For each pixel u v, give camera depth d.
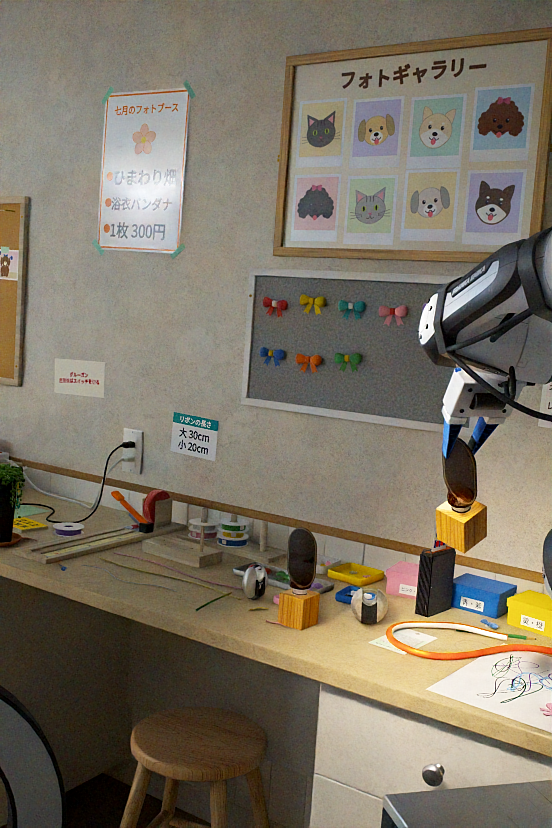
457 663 1.566
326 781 1.543
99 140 2.499
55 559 1.993
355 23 2.042
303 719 2.192
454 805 1.078
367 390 2.068
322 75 2.089
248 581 1.804
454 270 1.944
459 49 1.902
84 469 2.604
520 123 1.840
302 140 2.129
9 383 2.740
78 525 2.255
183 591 1.855
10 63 2.683
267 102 2.185
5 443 2.790
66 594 1.854
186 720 2.013
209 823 2.406
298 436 2.190
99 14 2.474
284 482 2.220
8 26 2.679
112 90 2.460
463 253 1.913
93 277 2.541
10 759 0.754
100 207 2.508
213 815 1.827
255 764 1.867
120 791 2.533
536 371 1.065
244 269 2.251
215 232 2.294
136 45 2.406
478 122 1.889
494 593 1.811
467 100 1.899
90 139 2.518
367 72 2.025
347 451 2.116
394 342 2.023
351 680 1.486
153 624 1.724
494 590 1.829
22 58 2.653
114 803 2.470
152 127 2.388
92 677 2.393
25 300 2.703
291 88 2.128
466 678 1.499
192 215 2.332
